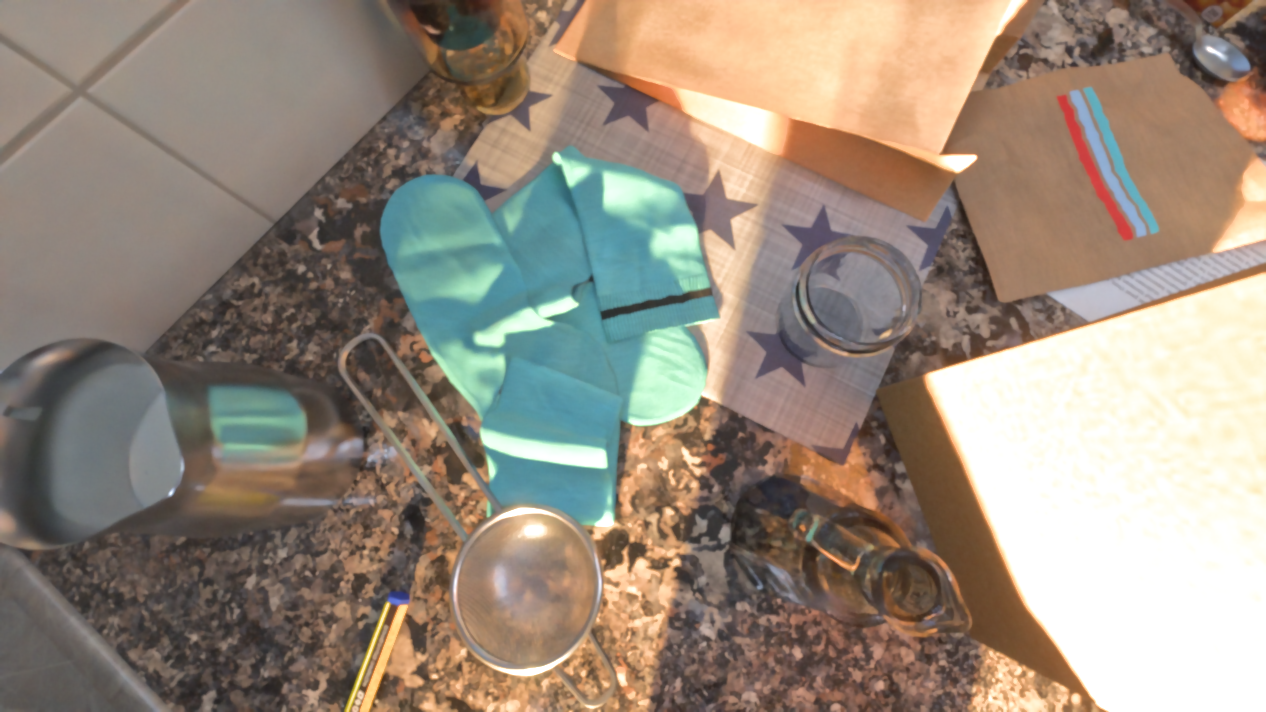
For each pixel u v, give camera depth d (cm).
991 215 31.8
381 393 31.1
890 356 31.1
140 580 29.1
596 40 35.4
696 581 28.9
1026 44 35.7
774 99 30.9
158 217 27.3
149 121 24.3
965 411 23.7
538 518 28.0
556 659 24.7
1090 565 18.9
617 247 31.8
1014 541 22.5
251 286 32.6
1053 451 19.5
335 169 34.2
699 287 31.9
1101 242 32.1
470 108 35.0
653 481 30.0
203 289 32.1
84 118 22.3
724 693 27.7
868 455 30.2
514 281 31.6
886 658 28.0
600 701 24.0
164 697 27.9
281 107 28.9
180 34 23.1
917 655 28.0
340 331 31.9
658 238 31.7
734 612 28.5
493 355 30.9
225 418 21.2
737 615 28.5
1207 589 15.2
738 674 27.9
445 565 29.1
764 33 32.2
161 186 26.5
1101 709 27.4
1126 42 35.7
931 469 27.3
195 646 28.4
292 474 24.4
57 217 23.8
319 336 31.9
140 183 25.6
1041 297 32.0
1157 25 35.9
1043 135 33.7
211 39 24.2
